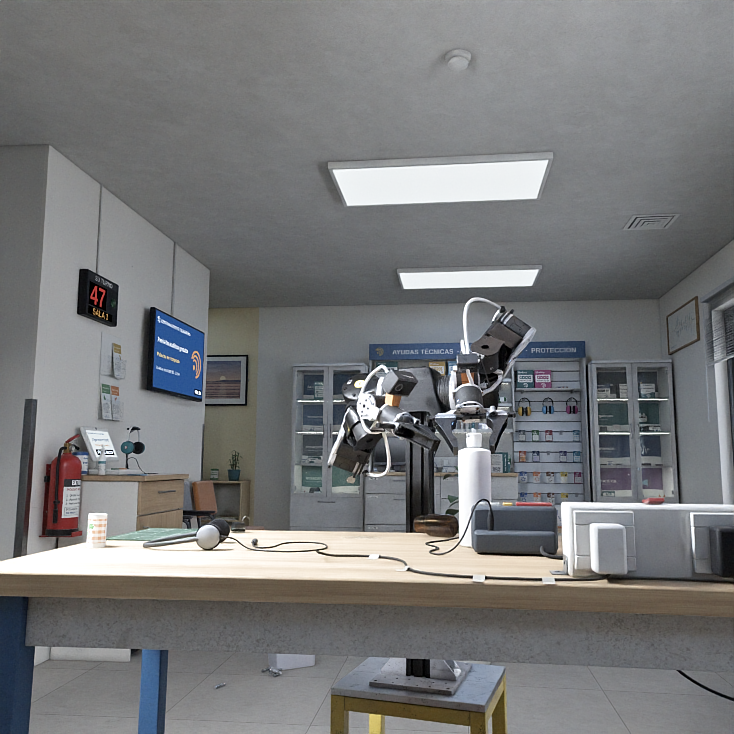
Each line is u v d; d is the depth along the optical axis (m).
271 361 7.524
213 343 7.625
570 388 6.916
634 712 2.930
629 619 0.982
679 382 6.527
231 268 6.090
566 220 4.844
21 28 2.742
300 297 7.152
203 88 3.158
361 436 1.610
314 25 2.699
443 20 2.665
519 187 4.171
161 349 4.903
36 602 1.083
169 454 5.239
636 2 2.565
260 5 2.585
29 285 3.642
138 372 4.740
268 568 1.069
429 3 2.568
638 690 3.211
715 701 3.081
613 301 7.191
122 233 4.536
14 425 3.551
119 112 3.383
